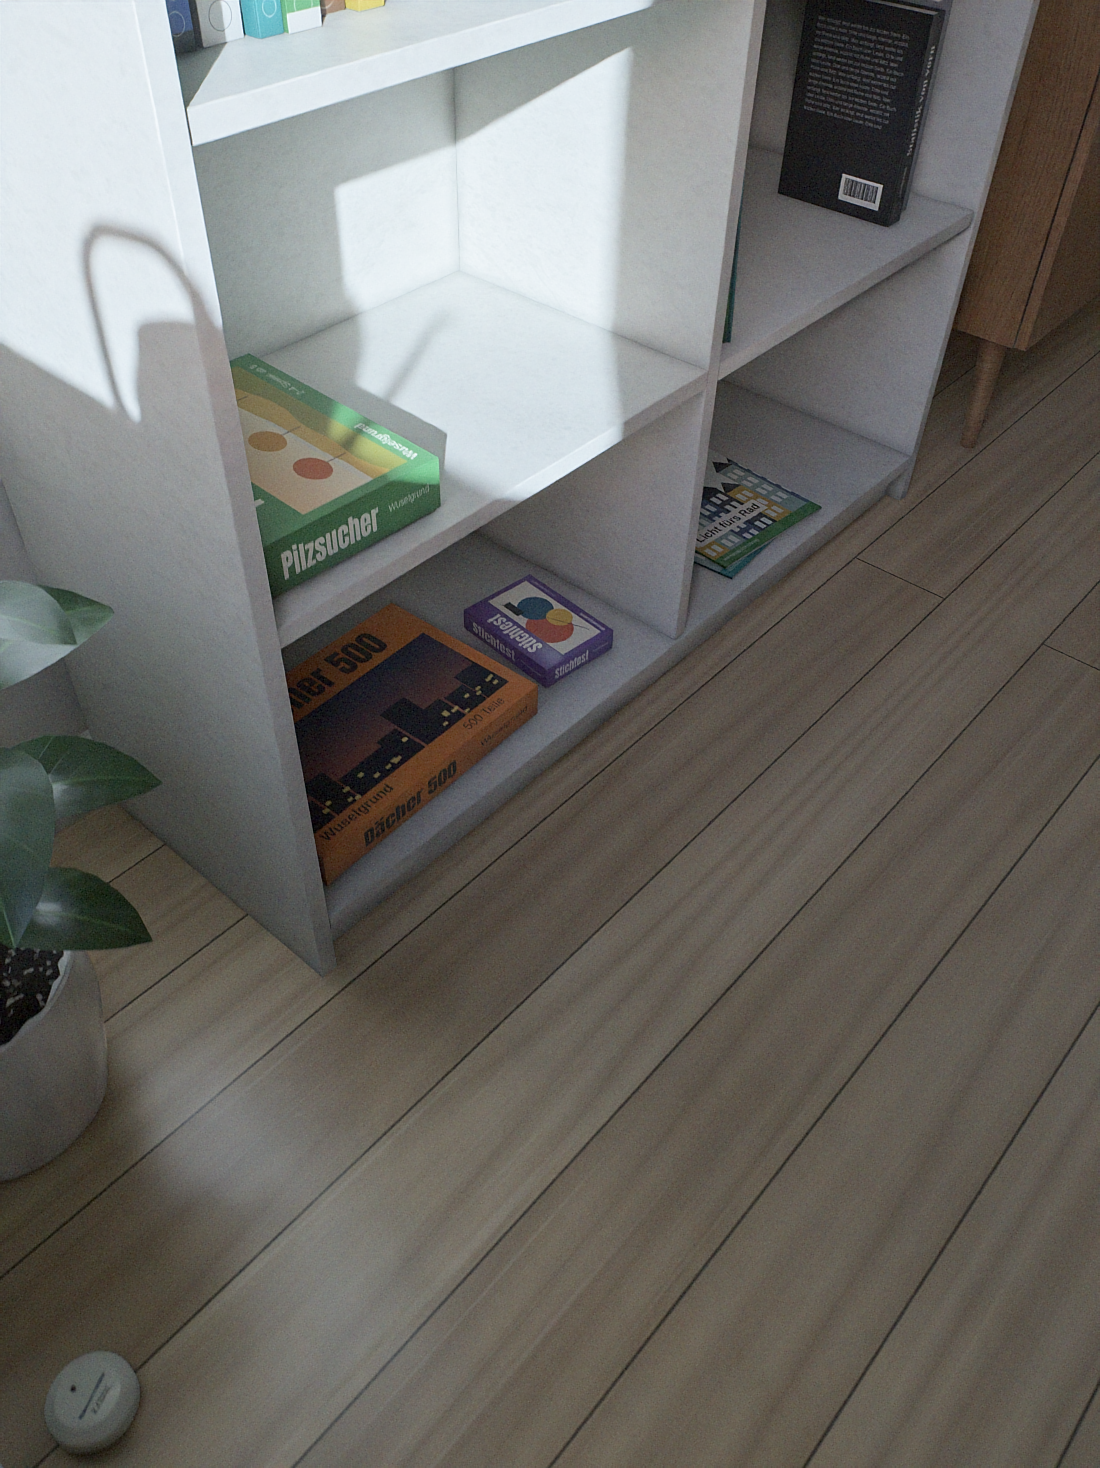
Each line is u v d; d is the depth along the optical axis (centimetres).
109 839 134.1
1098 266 185.8
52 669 124.7
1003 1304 99.7
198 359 74.6
